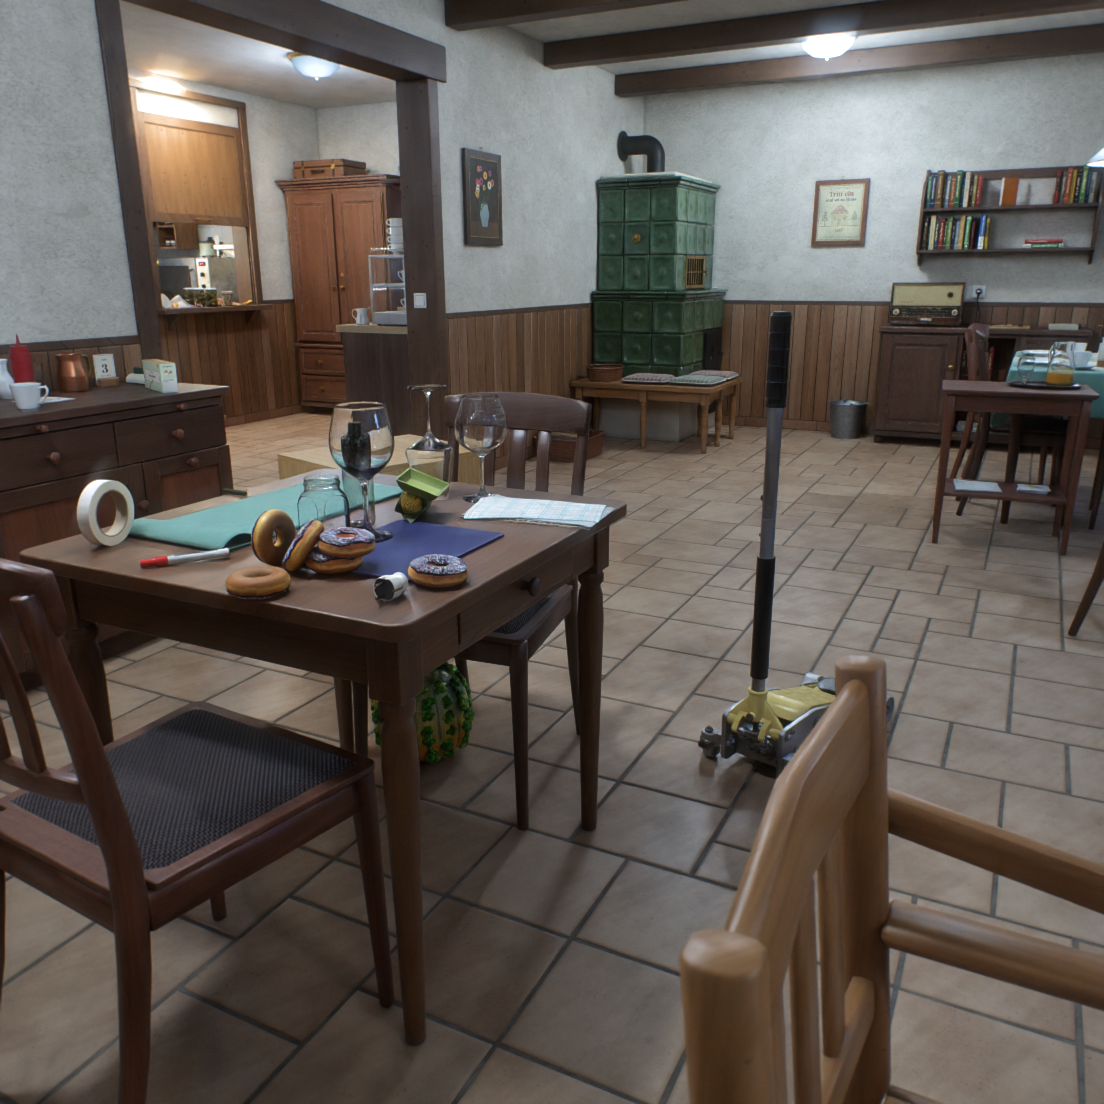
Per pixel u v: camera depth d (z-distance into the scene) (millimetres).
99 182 3243
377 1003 1607
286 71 6609
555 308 6374
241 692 2799
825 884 609
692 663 2991
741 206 7166
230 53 6067
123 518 1653
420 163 4934
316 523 1463
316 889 1904
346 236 7642
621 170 7071
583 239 6642
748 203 7138
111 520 2937
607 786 2278
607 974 1670
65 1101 1422
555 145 6107
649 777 2318
